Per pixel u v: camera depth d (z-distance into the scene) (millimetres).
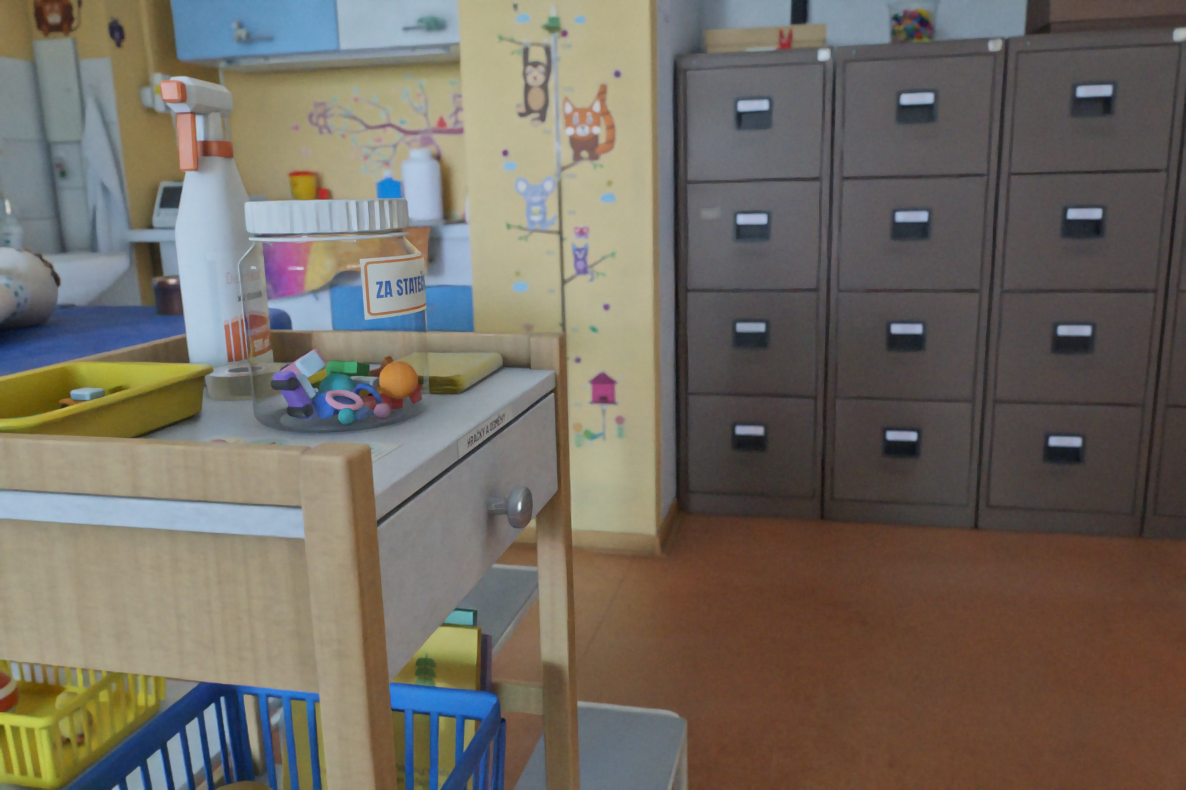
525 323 2478
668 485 2701
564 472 851
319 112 3506
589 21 2279
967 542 2544
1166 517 2522
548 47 2314
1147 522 2533
